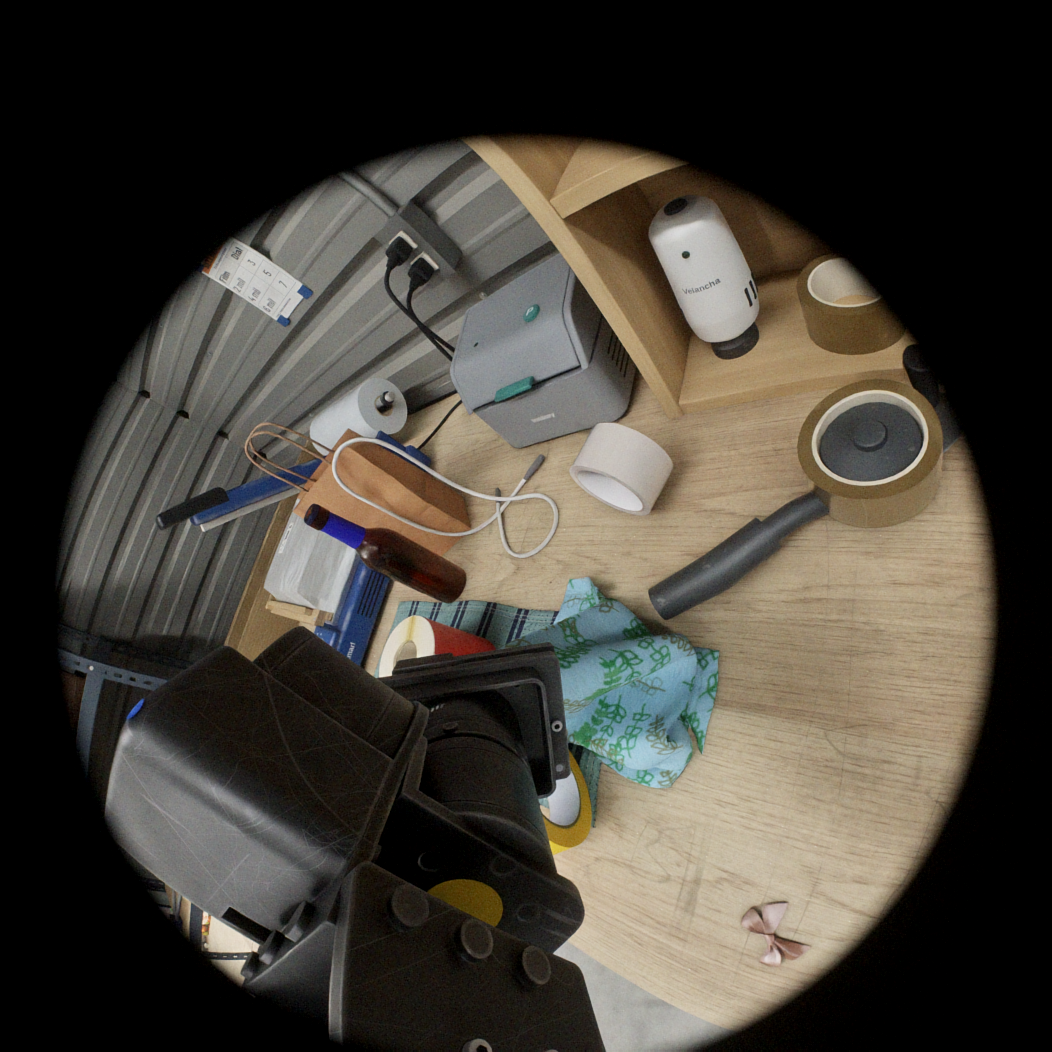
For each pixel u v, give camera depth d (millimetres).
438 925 71
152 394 1154
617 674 304
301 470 623
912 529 276
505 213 461
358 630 692
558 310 408
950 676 235
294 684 100
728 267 313
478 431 719
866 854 235
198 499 519
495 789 120
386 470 569
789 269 389
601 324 443
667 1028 924
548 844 117
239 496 561
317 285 638
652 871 322
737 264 315
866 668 273
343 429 816
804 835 264
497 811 110
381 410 821
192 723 71
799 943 239
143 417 1181
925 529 269
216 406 1162
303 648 109
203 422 1295
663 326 401
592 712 383
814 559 319
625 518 455
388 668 467
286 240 545
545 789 202
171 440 1275
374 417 771
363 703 110
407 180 430
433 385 853
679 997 272
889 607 274
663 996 279
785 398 374
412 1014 55
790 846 268
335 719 102
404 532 616
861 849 239
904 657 258
